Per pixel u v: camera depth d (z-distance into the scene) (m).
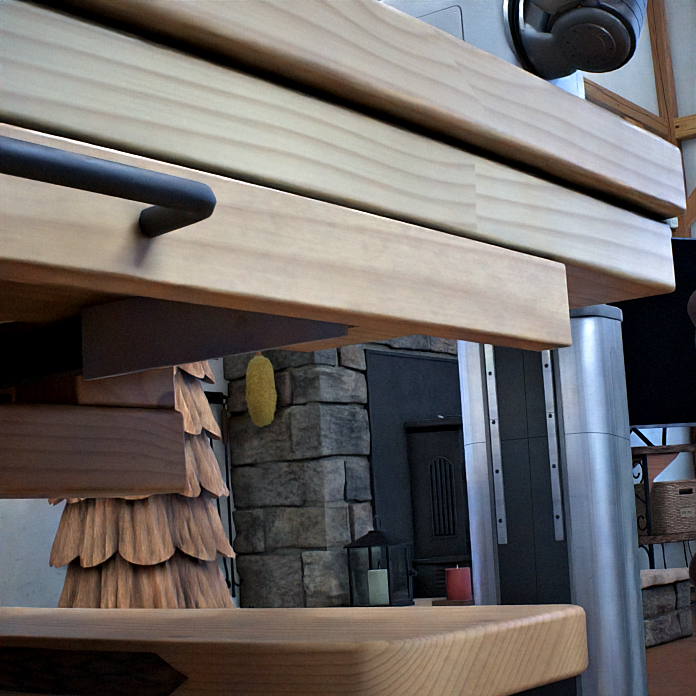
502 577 1.574
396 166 0.580
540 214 0.684
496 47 1.408
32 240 0.403
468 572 3.896
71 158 0.369
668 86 7.647
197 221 0.426
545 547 1.541
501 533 1.575
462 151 0.628
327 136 0.542
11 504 3.563
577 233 0.716
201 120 0.480
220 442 4.279
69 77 0.429
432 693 0.853
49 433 0.845
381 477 4.295
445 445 4.418
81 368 0.770
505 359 1.593
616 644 1.493
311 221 0.519
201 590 3.359
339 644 0.860
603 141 0.732
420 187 0.594
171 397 0.946
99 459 0.877
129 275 0.436
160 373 0.940
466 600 3.821
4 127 0.399
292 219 0.509
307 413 4.109
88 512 3.327
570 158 0.695
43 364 0.790
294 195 0.513
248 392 4.126
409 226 0.575
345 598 4.052
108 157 0.434
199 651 0.930
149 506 3.309
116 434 0.892
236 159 0.493
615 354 1.569
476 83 0.624
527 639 0.955
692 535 5.992
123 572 3.286
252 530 4.217
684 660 4.247
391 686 0.841
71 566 3.392
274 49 0.502
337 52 0.534
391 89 0.564
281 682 0.884
